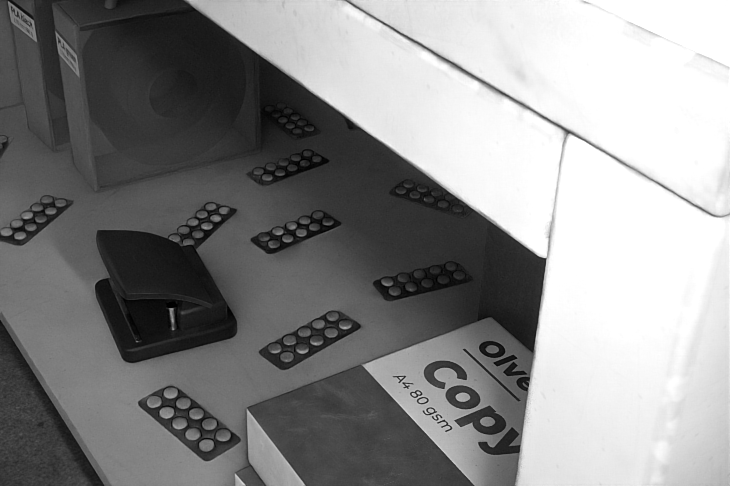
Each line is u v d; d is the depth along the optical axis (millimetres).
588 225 216
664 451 218
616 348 219
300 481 703
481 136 239
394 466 714
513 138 230
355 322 1011
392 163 1265
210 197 1191
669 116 190
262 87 1425
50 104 1312
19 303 1023
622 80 197
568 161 216
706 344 206
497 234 895
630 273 210
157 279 948
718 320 204
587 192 213
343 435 737
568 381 236
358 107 279
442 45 240
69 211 1160
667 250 200
